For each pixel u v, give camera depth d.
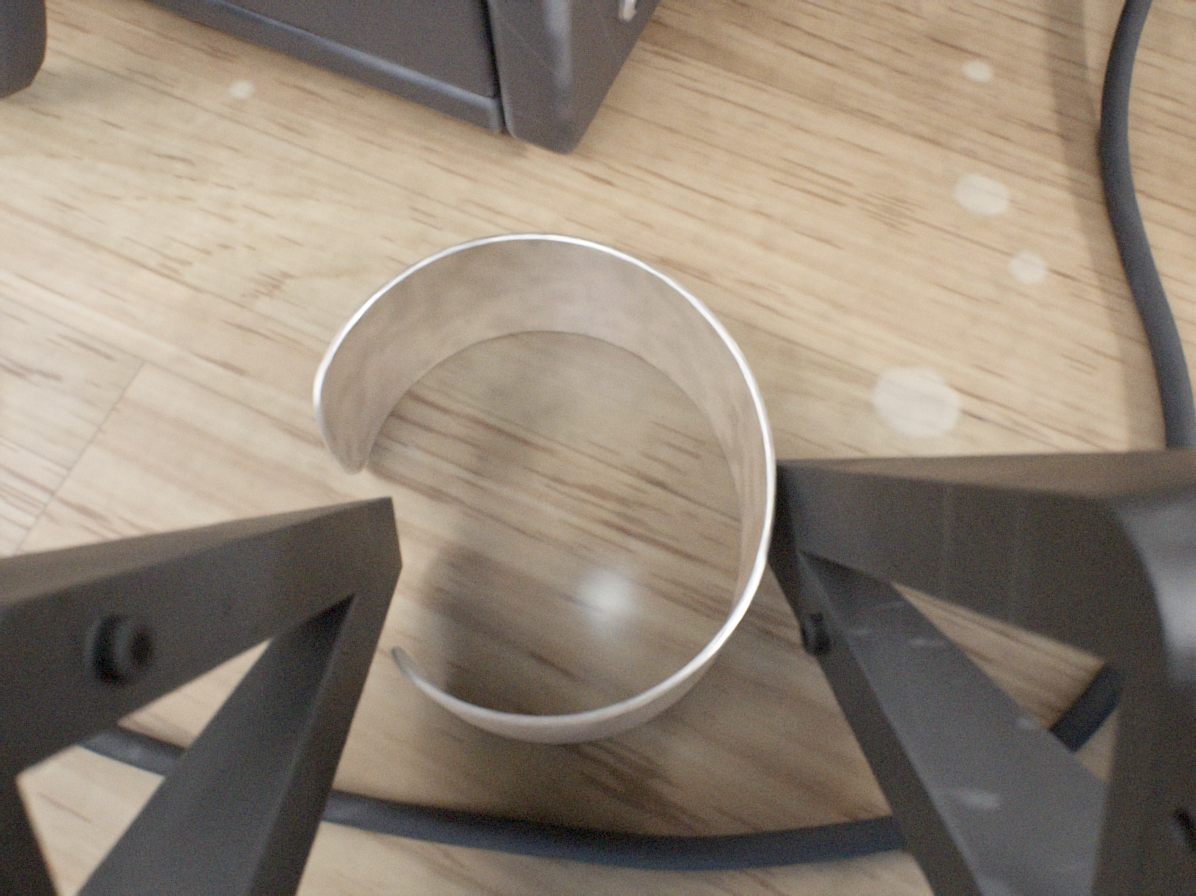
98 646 0.061
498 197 0.154
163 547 0.078
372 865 0.120
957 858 0.080
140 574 0.067
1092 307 0.146
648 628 0.130
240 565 0.082
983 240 0.150
